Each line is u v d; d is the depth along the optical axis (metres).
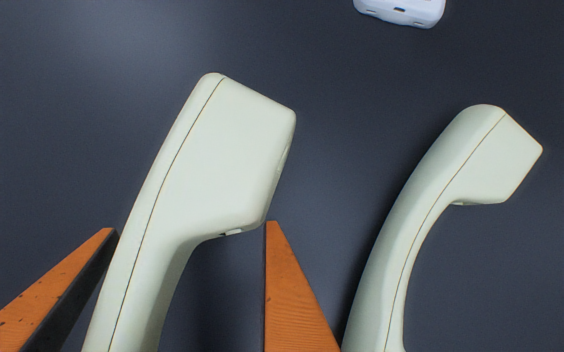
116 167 0.215
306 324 0.075
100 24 0.234
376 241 0.193
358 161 0.221
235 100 0.109
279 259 0.096
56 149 0.216
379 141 0.224
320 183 0.218
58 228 0.206
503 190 0.173
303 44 0.236
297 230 0.211
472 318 0.205
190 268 0.205
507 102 0.233
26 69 0.226
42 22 0.233
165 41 0.233
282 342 0.071
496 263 0.212
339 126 0.226
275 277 0.089
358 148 0.223
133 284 0.097
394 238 0.175
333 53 0.236
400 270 0.169
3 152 0.214
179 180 0.100
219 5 0.240
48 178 0.212
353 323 0.175
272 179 0.105
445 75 0.235
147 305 0.099
